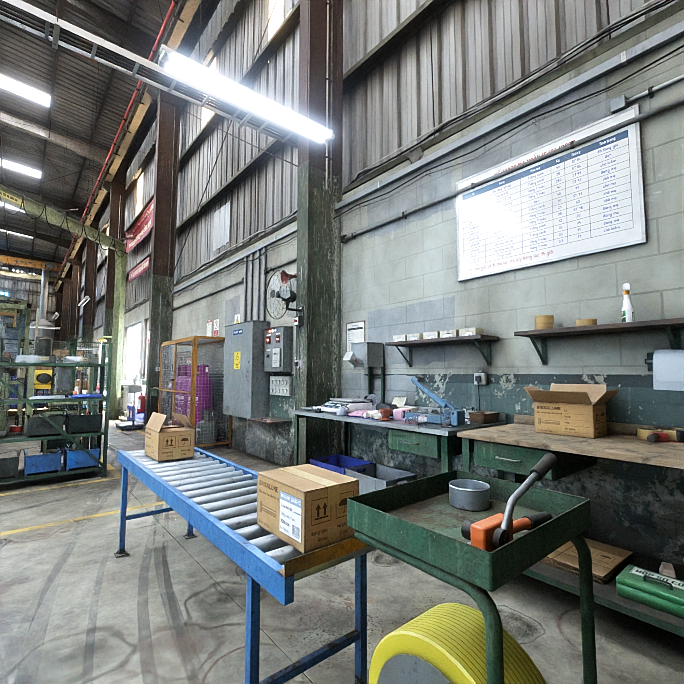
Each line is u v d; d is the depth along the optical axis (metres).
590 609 0.841
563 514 0.782
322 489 1.215
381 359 3.616
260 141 6.252
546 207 2.582
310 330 4.036
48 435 4.124
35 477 3.977
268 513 1.329
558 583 1.817
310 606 1.949
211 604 1.964
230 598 2.017
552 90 2.568
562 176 2.515
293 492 1.219
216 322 6.843
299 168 4.155
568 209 2.477
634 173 2.216
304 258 3.991
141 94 9.423
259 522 1.373
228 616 1.867
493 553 0.613
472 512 0.951
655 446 1.819
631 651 1.638
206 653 1.620
